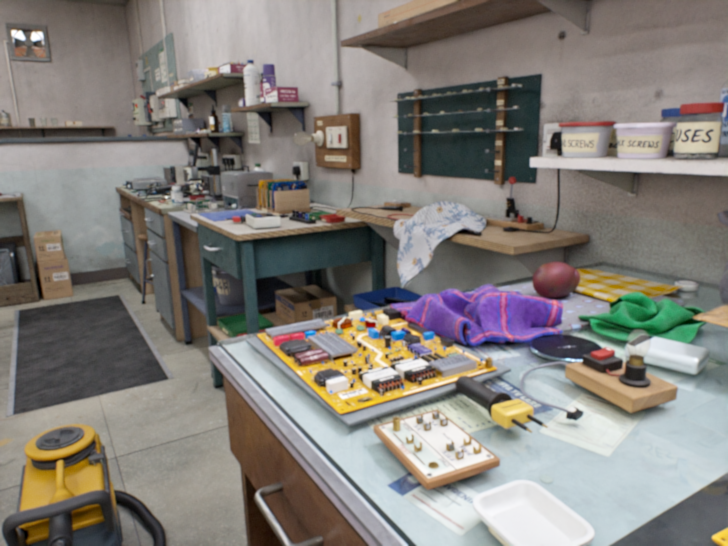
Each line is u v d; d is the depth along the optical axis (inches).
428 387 26.18
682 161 35.32
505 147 60.99
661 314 33.01
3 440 82.95
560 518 17.17
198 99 164.42
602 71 49.83
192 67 165.02
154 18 198.40
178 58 177.54
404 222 62.02
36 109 234.21
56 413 90.91
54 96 236.66
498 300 33.64
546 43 54.61
